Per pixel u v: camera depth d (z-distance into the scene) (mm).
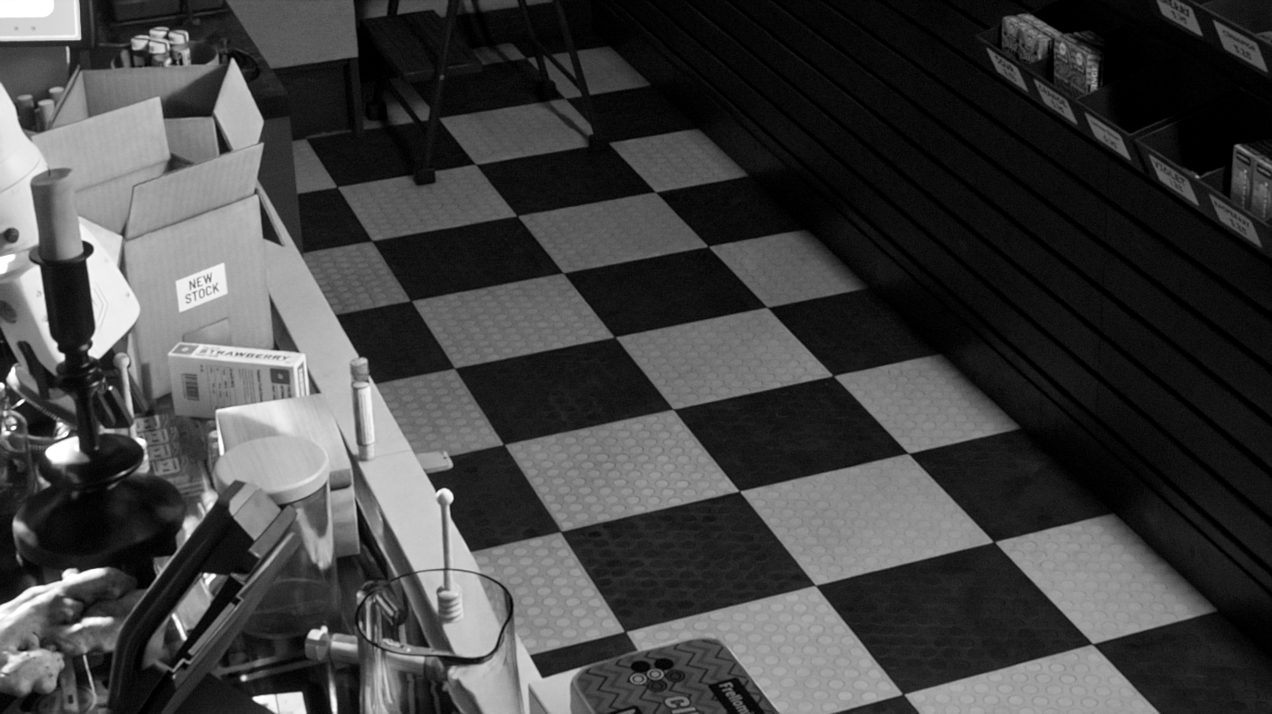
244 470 1683
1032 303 3815
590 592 3468
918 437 3894
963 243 4022
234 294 2089
